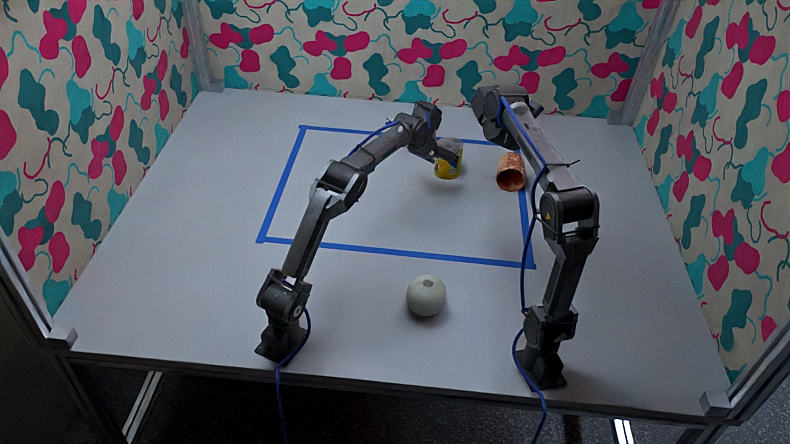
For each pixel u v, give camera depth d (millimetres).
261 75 2022
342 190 1193
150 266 1440
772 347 1074
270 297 1192
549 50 1865
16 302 1172
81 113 1358
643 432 1979
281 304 1181
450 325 1341
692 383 1253
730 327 1276
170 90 1814
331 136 1874
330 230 1556
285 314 1176
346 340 1300
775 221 1153
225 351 1268
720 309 1322
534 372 1235
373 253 1500
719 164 1384
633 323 1365
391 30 1870
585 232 1045
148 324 1314
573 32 1820
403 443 1918
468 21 1827
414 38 1880
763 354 1090
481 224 1595
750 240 1231
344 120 1944
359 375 1236
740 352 1231
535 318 1144
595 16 1781
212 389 2037
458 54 1903
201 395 2019
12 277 1116
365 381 1232
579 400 1213
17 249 1183
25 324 1207
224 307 1356
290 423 1955
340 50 1932
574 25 1805
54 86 1253
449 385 1227
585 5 1762
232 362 1249
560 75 1918
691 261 1476
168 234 1524
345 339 1302
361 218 1595
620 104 1968
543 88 1955
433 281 1329
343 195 1192
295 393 2037
